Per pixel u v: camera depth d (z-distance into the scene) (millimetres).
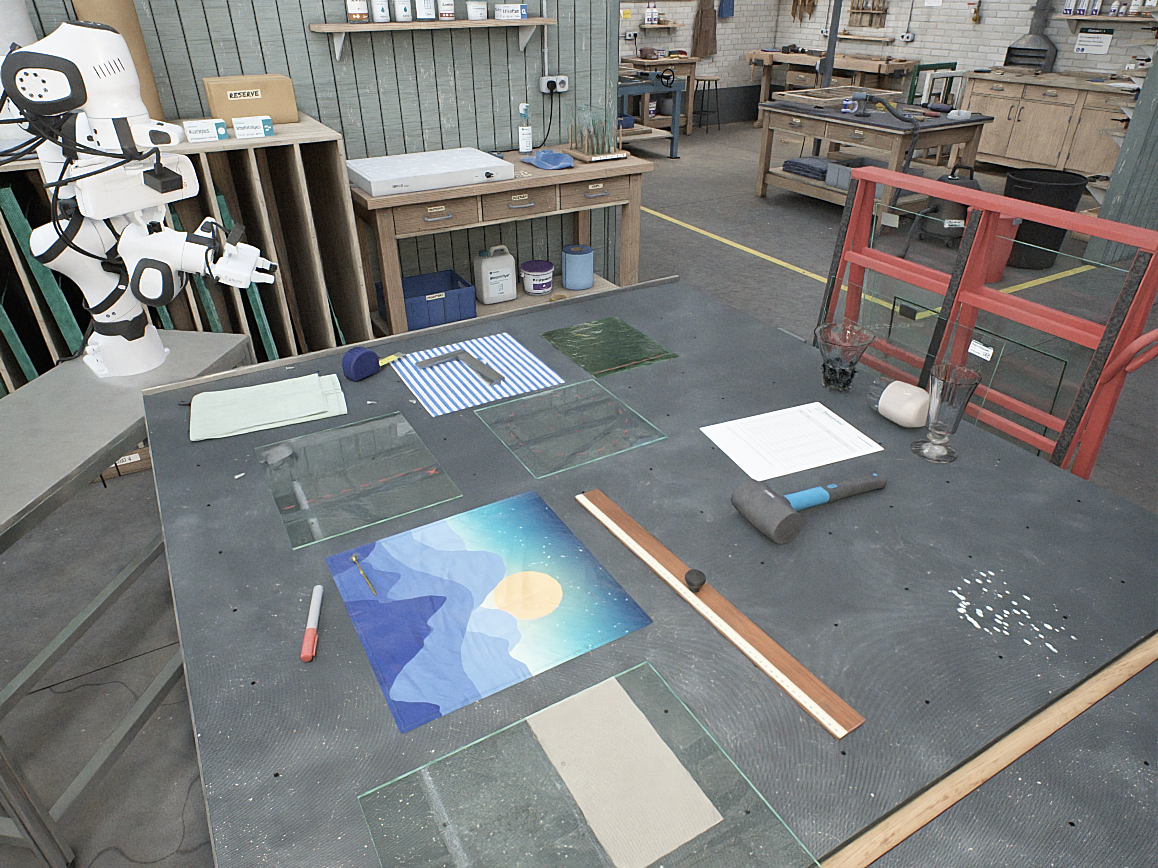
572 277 4030
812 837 820
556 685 999
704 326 2031
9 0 2472
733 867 793
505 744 922
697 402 1666
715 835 823
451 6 3352
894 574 1181
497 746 920
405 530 1284
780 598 1137
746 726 942
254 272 1730
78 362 1998
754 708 966
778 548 1237
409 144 3656
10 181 2471
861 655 1040
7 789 1459
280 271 3009
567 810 849
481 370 1780
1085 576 1175
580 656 1042
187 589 1162
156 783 1814
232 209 3371
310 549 1242
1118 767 890
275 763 902
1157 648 1050
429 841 819
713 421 1594
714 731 937
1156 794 861
